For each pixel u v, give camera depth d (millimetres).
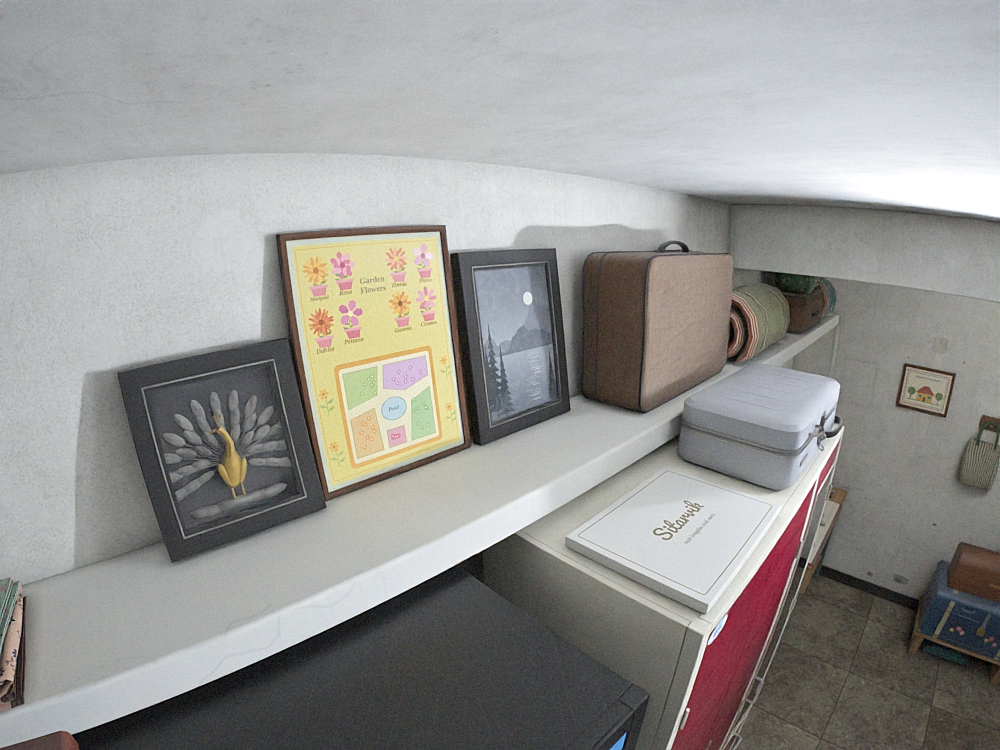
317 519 792
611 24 305
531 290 1138
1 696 334
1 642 382
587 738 475
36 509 557
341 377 853
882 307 2604
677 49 343
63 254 533
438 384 998
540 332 1170
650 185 1407
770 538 833
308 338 803
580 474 962
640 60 377
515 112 579
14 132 324
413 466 969
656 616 691
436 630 661
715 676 823
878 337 2666
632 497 977
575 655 605
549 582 873
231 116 474
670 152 833
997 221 1103
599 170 1118
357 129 622
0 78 214
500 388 1099
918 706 1912
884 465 2769
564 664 590
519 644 631
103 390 611
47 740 285
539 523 948
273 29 280
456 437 1043
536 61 392
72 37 206
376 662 599
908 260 1413
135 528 675
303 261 780
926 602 2347
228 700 513
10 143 348
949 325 2281
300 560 680
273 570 654
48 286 527
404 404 948
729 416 1044
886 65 286
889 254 1464
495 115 593
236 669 537
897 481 2706
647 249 1509
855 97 383
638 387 1190
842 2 211
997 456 2089
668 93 471
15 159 403
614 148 823
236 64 330
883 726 1877
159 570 630
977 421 2224
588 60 386
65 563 596
